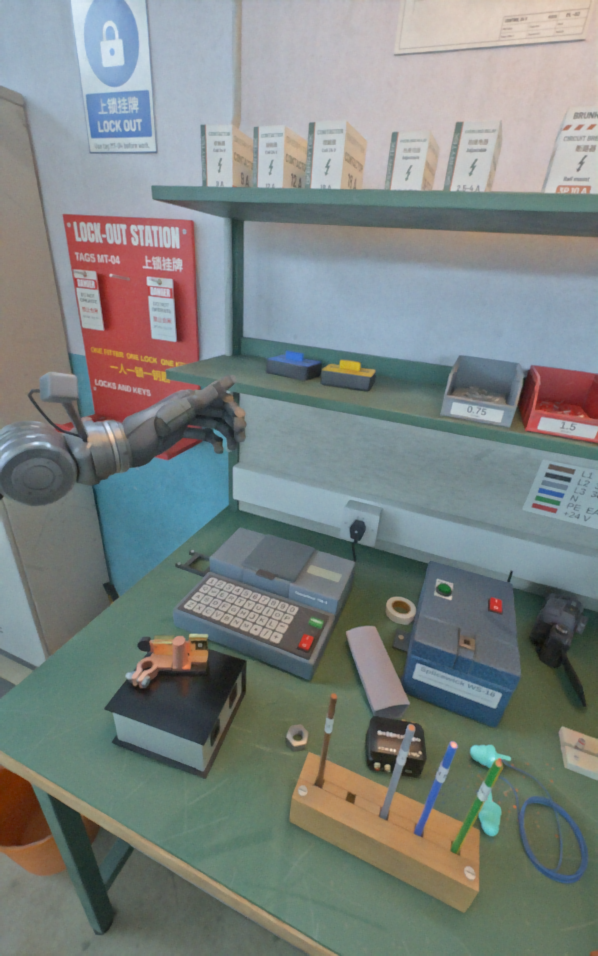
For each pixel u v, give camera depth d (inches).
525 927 18.22
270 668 29.05
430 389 32.40
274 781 22.67
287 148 24.75
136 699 22.82
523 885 19.50
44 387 13.62
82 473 16.43
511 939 17.86
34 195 42.20
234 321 37.75
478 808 16.83
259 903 18.27
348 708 26.81
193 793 21.86
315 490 40.71
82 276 42.83
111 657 28.88
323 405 28.07
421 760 22.55
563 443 23.53
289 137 24.65
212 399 19.04
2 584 53.54
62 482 15.97
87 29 34.95
